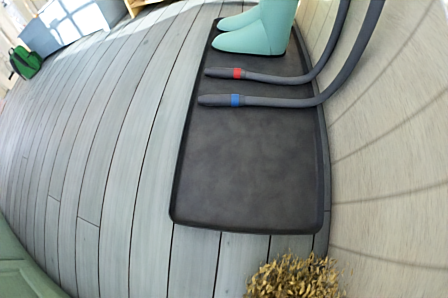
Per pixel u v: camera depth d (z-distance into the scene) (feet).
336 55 1.153
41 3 1.539
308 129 1.427
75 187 1.353
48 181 1.388
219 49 1.792
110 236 1.185
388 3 0.360
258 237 1.161
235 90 1.605
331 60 1.259
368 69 0.757
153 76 1.769
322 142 1.391
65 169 1.432
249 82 1.634
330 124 1.358
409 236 0.351
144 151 1.449
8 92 3.009
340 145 1.173
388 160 0.619
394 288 0.289
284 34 1.407
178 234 1.196
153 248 1.156
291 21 1.262
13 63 1.593
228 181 1.312
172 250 1.150
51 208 1.265
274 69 1.691
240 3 2.387
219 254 1.132
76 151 1.502
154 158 1.421
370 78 0.753
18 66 1.834
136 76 1.800
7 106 2.482
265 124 1.463
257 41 1.556
